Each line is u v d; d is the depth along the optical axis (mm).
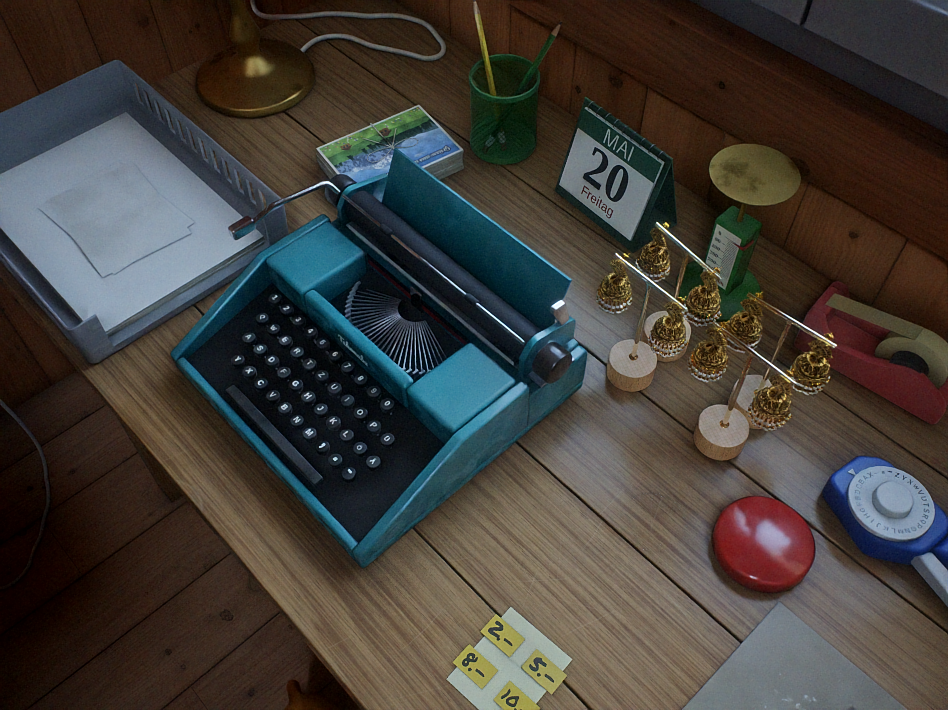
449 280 838
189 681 1483
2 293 1622
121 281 978
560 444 869
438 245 905
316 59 1229
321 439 839
